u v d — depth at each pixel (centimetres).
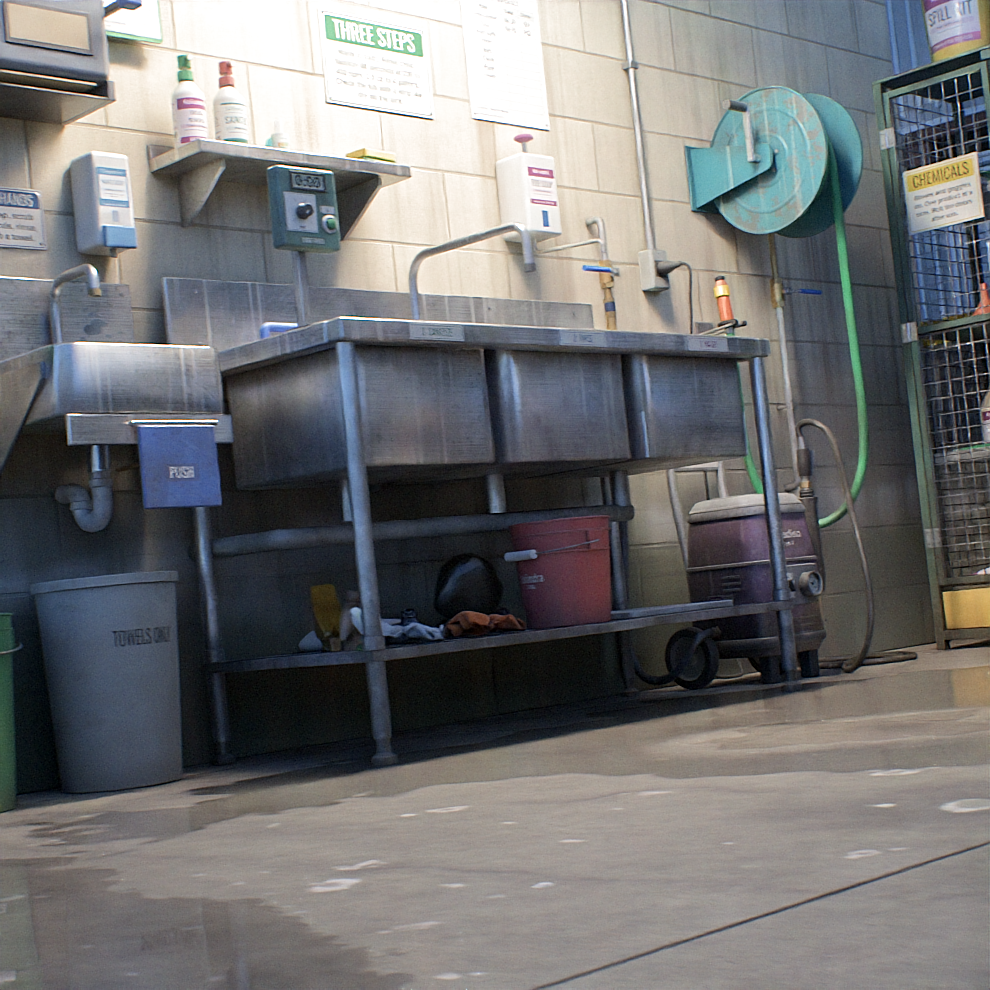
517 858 205.1
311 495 422.7
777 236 565.5
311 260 430.8
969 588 566.0
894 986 125.7
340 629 369.4
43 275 378.8
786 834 202.6
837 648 563.2
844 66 603.3
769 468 443.7
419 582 443.4
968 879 163.6
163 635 355.2
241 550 382.3
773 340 557.8
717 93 551.8
